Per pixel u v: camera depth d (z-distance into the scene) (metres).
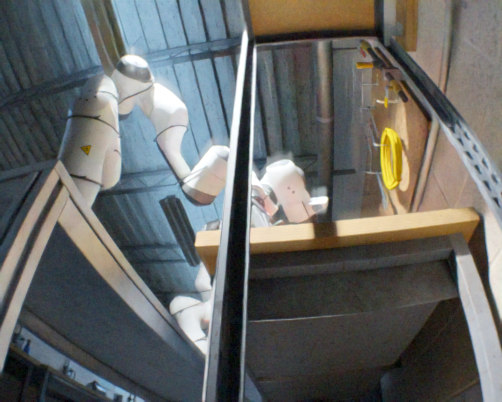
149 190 4.006
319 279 0.655
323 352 0.775
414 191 1.029
